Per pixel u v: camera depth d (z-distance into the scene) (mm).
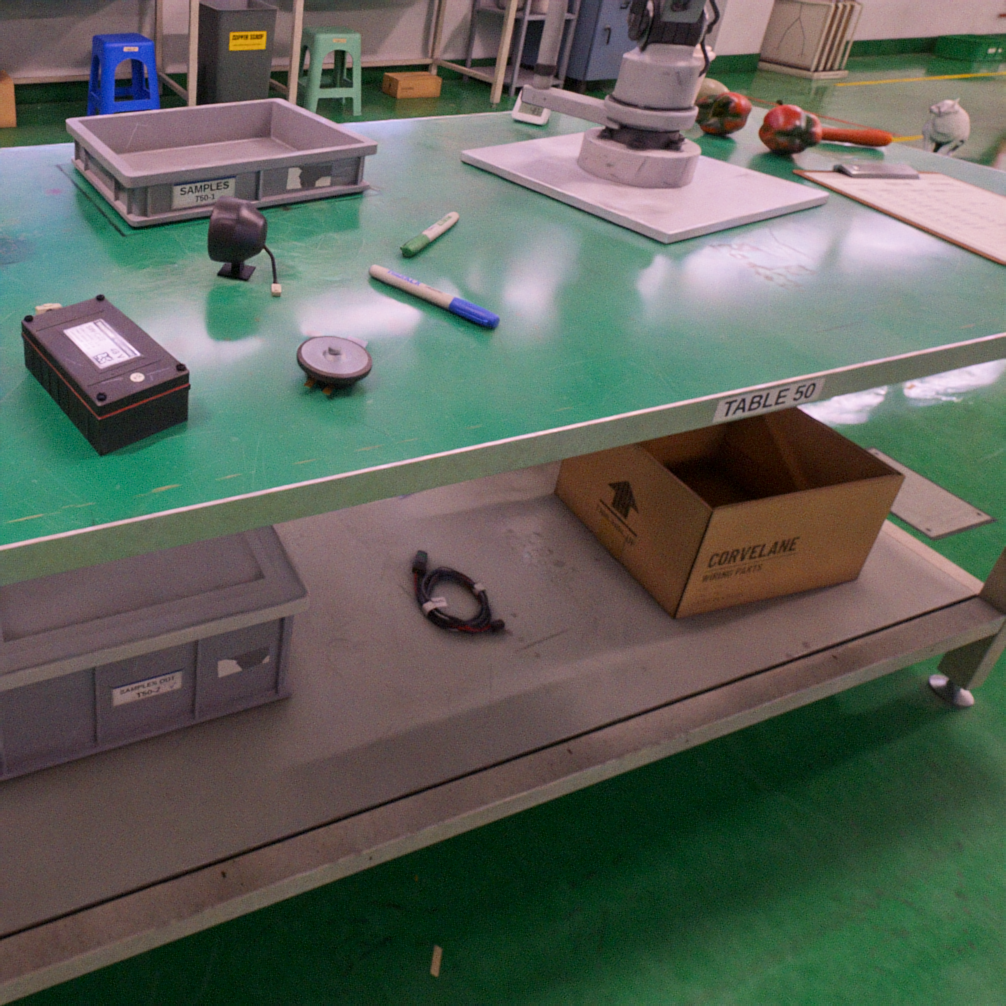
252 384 625
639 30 992
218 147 1187
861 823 1037
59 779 888
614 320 730
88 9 4408
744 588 1109
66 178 1069
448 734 943
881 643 1072
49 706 868
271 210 973
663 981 881
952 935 925
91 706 889
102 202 988
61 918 770
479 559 1195
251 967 887
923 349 692
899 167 1126
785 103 4823
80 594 917
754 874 980
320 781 890
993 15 6697
